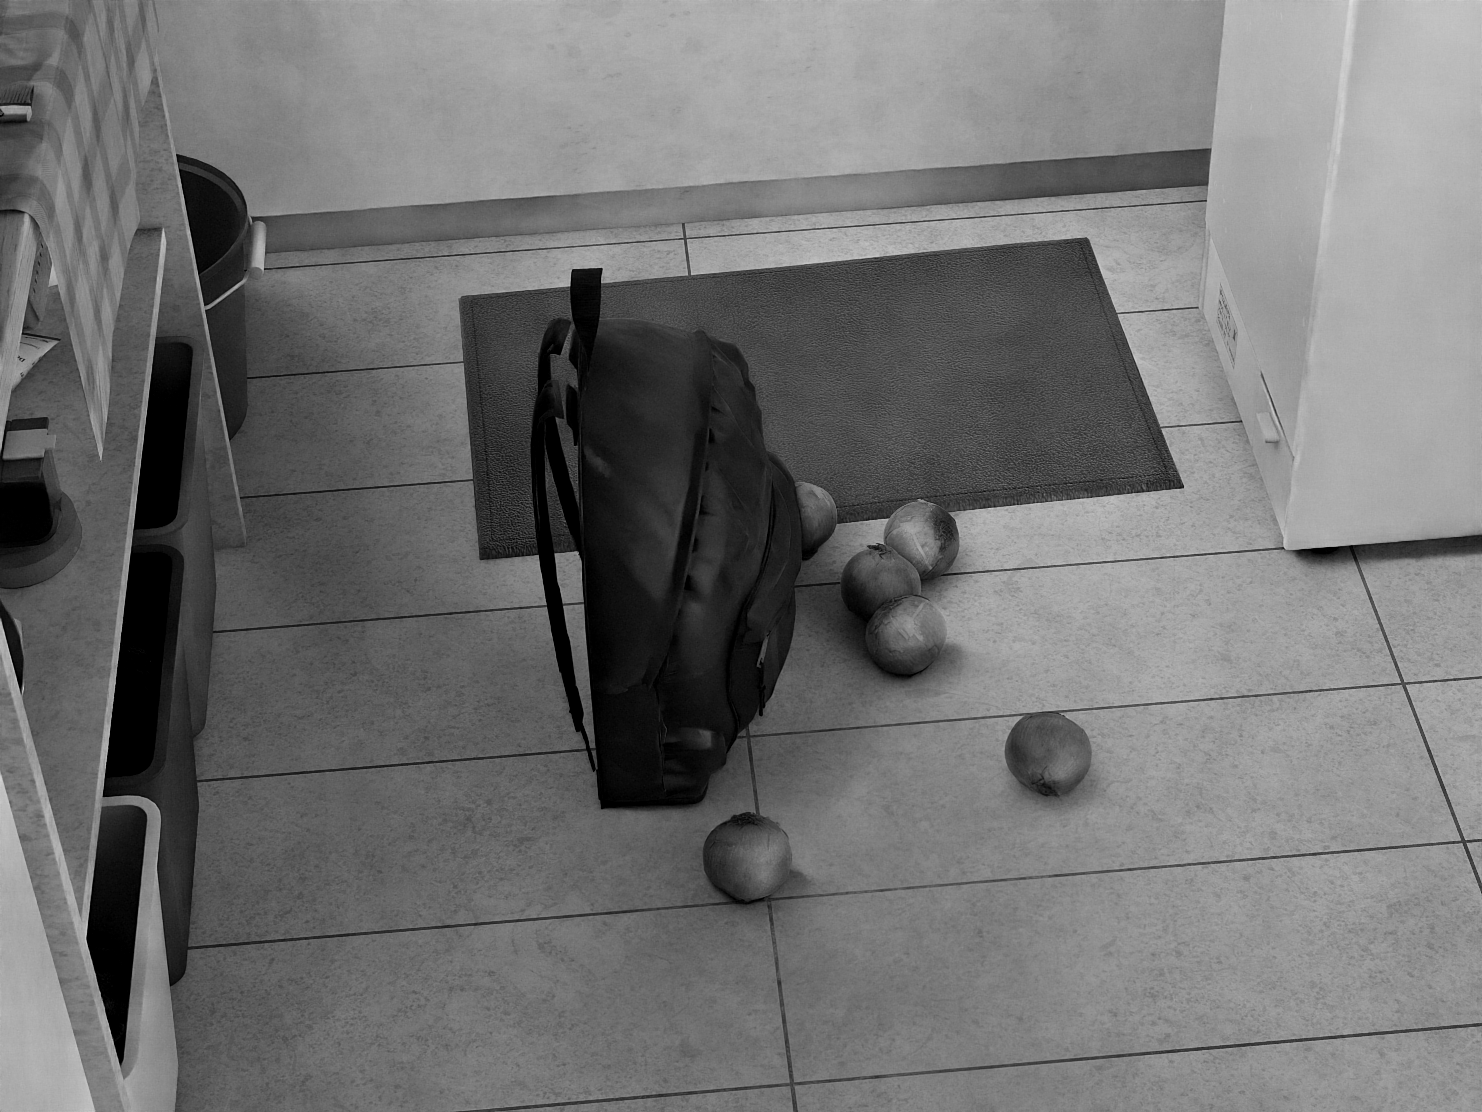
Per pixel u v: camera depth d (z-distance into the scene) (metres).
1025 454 2.856
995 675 2.630
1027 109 3.102
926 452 2.863
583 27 2.990
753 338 3.019
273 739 2.593
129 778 2.178
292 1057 2.313
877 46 3.035
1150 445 2.861
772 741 2.573
